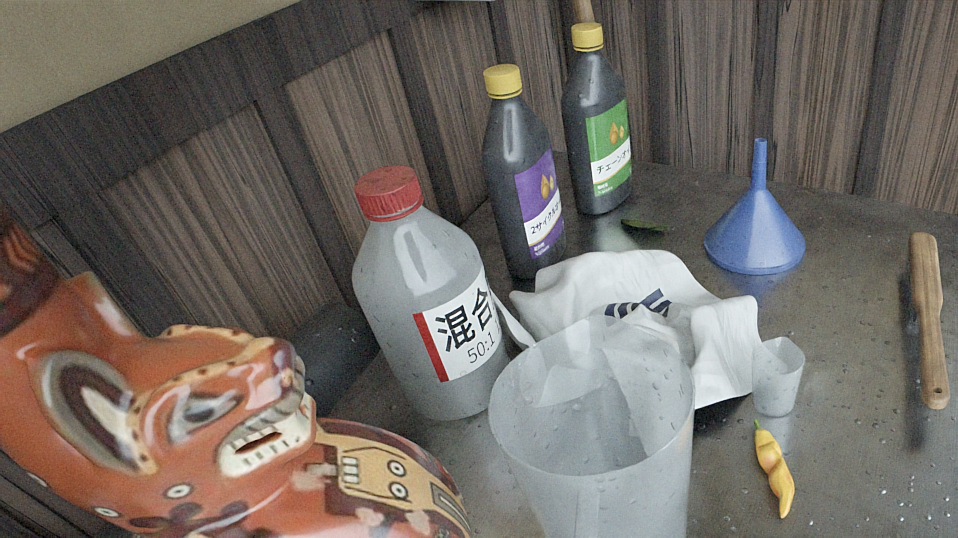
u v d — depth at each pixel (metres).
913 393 0.571
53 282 0.180
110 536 0.330
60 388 0.177
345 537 0.272
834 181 1.049
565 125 0.670
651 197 0.779
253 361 0.226
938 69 0.867
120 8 0.343
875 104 0.927
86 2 0.325
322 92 0.513
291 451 0.252
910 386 0.576
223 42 0.408
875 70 0.889
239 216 0.468
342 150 0.555
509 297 0.589
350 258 0.596
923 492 0.501
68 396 0.180
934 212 0.778
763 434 0.513
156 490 0.215
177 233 0.420
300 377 0.245
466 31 0.674
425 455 0.345
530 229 0.619
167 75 0.377
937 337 0.564
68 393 0.180
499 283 0.661
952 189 0.999
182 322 0.436
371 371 0.573
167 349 0.215
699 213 0.756
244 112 0.446
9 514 0.347
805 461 0.518
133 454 0.203
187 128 0.401
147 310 0.407
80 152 0.340
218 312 0.471
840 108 0.953
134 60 0.360
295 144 0.496
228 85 0.421
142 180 0.386
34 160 0.318
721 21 0.899
